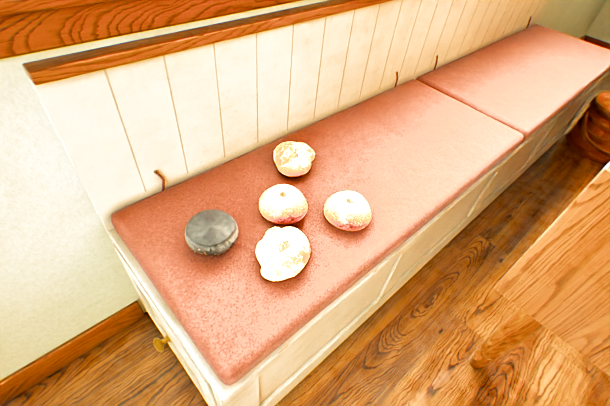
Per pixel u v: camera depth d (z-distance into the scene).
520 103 1.213
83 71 0.532
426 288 1.204
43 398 0.877
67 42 0.517
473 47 1.493
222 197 0.780
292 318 0.604
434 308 1.154
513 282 0.729
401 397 0.959
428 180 0.887
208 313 0.594
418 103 1.147
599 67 1.502
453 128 1.064
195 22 0.642
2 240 0.636
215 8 0.639
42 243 0.693
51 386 0.897
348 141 0.968
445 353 1.055
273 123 0.914
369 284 0.882
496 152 0.999
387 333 1.080
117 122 0.629
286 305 0.618
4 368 0.813
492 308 1.175
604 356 0.655
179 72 0.654
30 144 0.575
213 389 0.584
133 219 0.715
